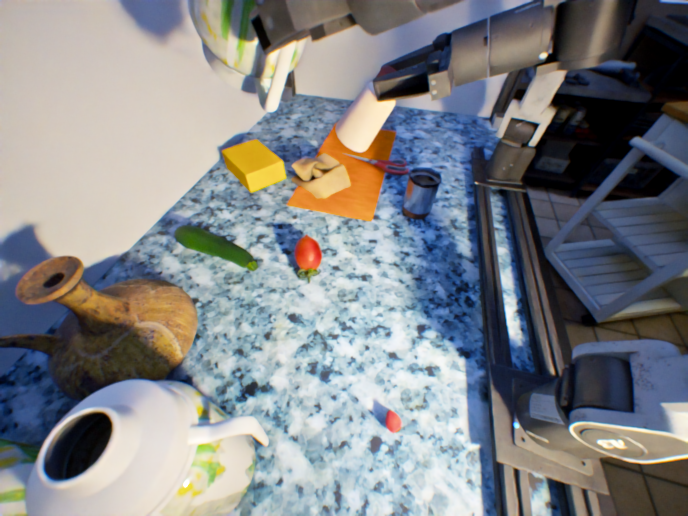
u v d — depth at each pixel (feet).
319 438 1.292
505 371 1.387
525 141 2.174
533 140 2.125
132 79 1.771
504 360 1.449
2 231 1.326
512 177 2.418
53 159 1.459
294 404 1.381
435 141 3.095
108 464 0.571
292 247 2.046
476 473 1.222
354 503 1.150
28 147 1.354
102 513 0.563
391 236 2.139
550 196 6.774
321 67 3.560
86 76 1.526
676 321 4.663
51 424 1.307
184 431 0.695
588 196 6.804
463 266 1.964
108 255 1.859
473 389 1.443
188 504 0.694
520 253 1.942
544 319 1.615
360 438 1.296
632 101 5.211
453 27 2.959
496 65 1.007
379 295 1.796
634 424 0.775
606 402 0.864
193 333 1.471
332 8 0.496
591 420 0.851
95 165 1.664
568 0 0.871
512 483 1.124
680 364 0.780
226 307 1.719
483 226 2.085
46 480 0.532
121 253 1.947
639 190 6.452
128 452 0.605
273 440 1.284
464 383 1.461
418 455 1.259
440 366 1.515
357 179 2.590
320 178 2.309
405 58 1.213
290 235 2.124
